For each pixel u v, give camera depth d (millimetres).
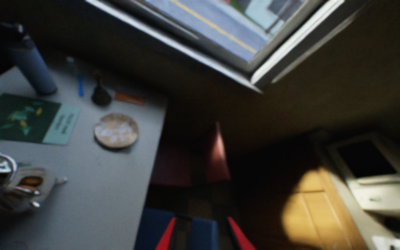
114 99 677
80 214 417
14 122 463
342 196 794
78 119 560
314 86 711
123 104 689
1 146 422
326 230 795
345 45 543
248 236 1232
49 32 655
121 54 702
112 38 640
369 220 781
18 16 613
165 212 760
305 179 964
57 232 379
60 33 652
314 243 825
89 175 477
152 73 775
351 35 514
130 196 496
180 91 861
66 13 577
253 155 1457
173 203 1245
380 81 644
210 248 457
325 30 500
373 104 755
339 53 569
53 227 381
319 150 992
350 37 520
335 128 962
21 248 341
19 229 355
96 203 446
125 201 482
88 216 422
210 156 778
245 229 1366
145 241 657
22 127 465
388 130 910
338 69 624
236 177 1696
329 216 801
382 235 757
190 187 898
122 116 634
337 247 738
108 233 421
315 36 519
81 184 455
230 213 1428
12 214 363
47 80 509
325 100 775
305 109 851
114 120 616
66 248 371
